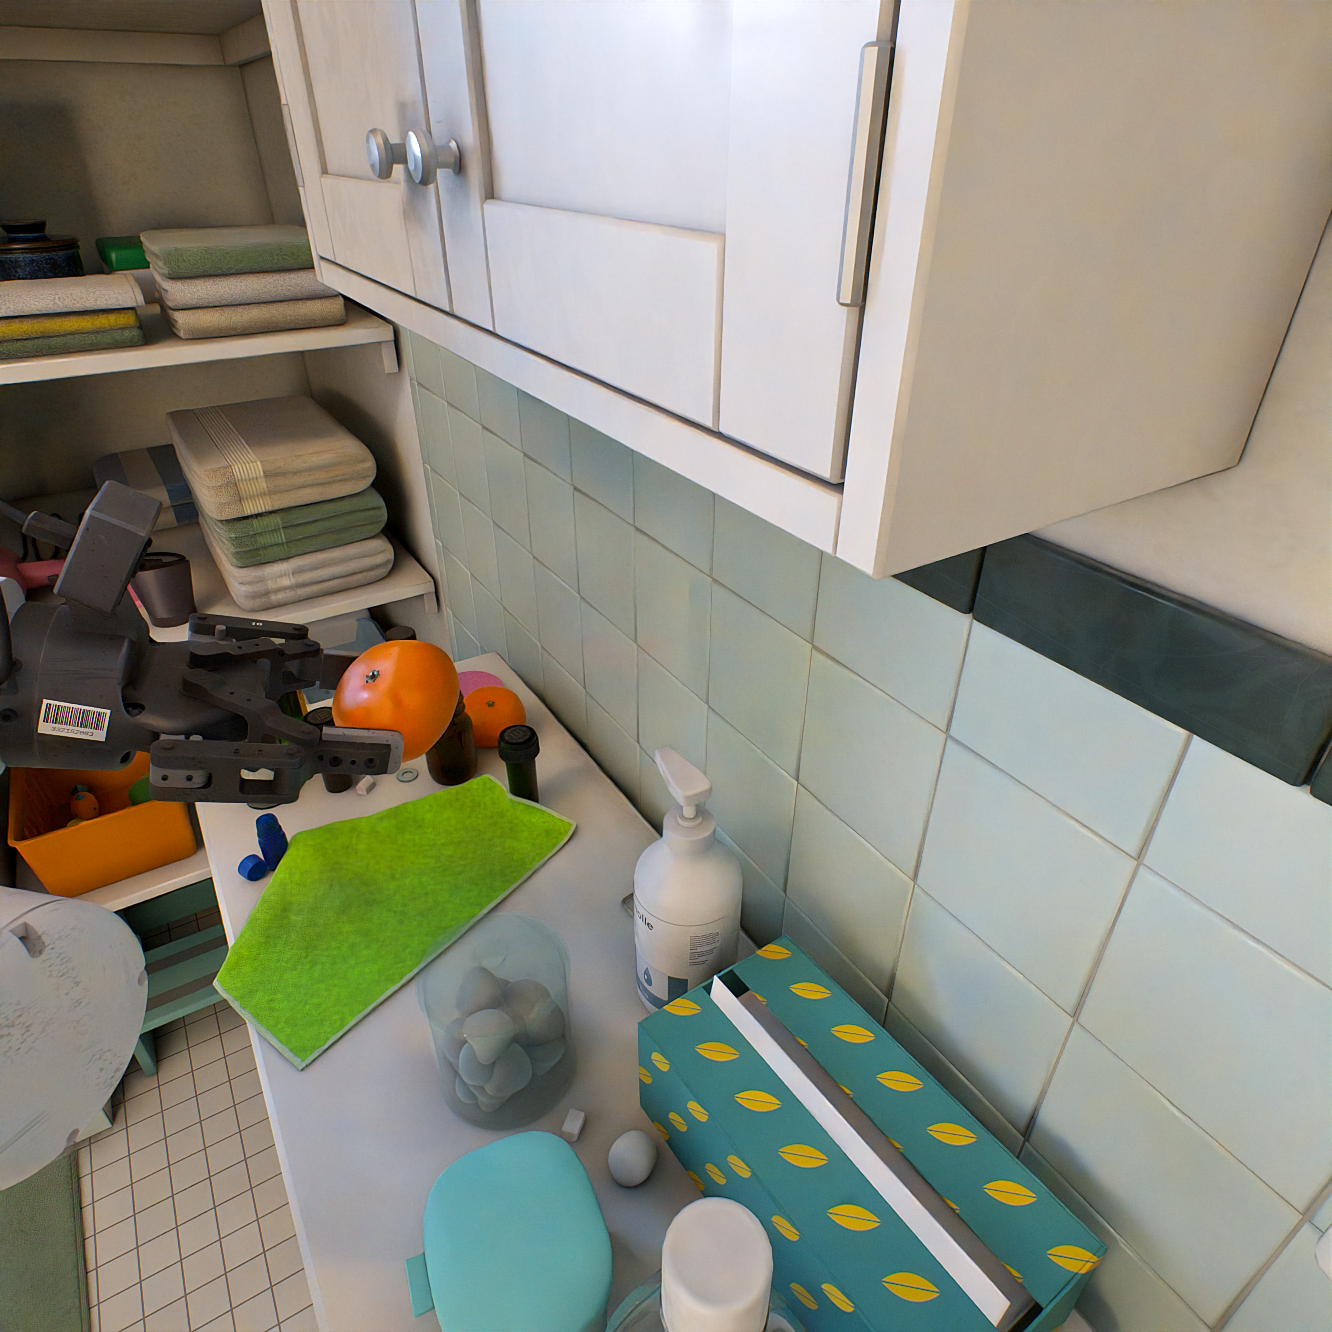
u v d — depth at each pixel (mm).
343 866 713
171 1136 1383
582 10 272
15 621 366
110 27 1300
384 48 409
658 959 564
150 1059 1454
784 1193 425
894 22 175
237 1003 614
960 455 217
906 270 186
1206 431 275
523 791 771
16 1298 1185
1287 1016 335
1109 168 198
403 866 719
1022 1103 483
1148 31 185
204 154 1488
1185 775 342
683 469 289
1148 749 353
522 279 352
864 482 216
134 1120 1405
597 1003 616
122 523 351
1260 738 310
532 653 995
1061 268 205
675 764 535
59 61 1336
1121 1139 427
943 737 455
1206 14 192
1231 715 316
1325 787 296
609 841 756
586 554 783
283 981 629
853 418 213
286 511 1162
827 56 188
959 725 441
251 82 1411
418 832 755
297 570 1201
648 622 714
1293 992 330
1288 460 285
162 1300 1189
